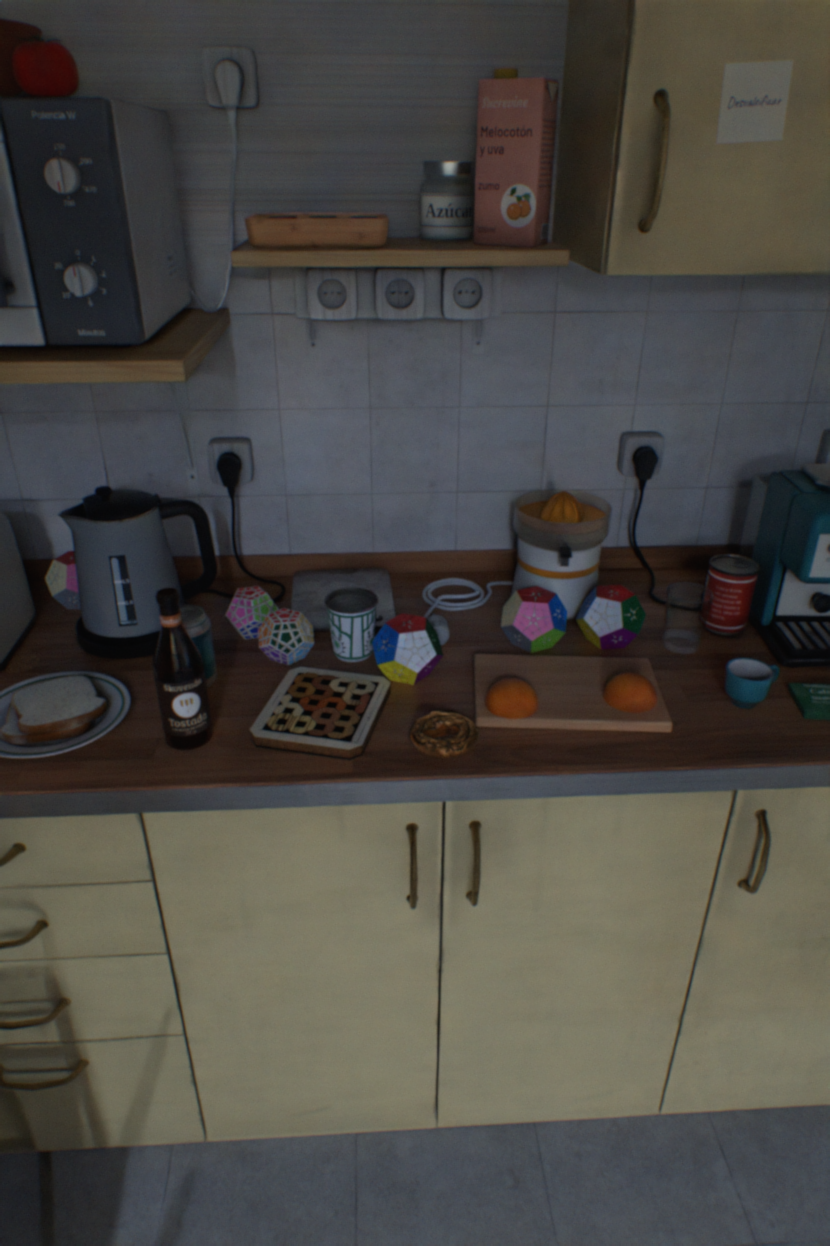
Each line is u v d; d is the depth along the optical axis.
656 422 1.457
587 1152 1.528
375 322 1.349
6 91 0.994
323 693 1.181
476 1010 1.301
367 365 1.380
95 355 1.000
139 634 1.281
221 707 1.172
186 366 0.993
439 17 1.164
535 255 1.113
